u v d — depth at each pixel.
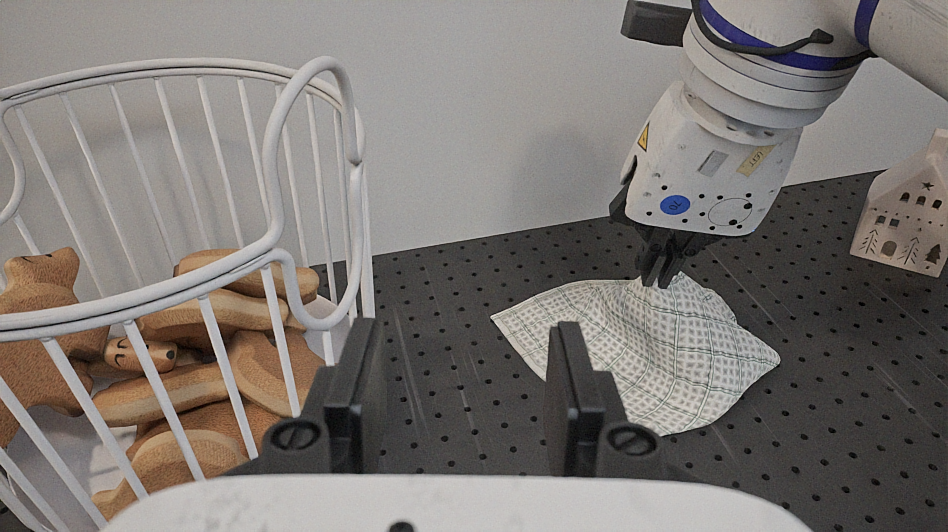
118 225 0.578
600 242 0.775
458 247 0.772
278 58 0.613
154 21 0.571
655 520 0.092
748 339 0.591
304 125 0.655
